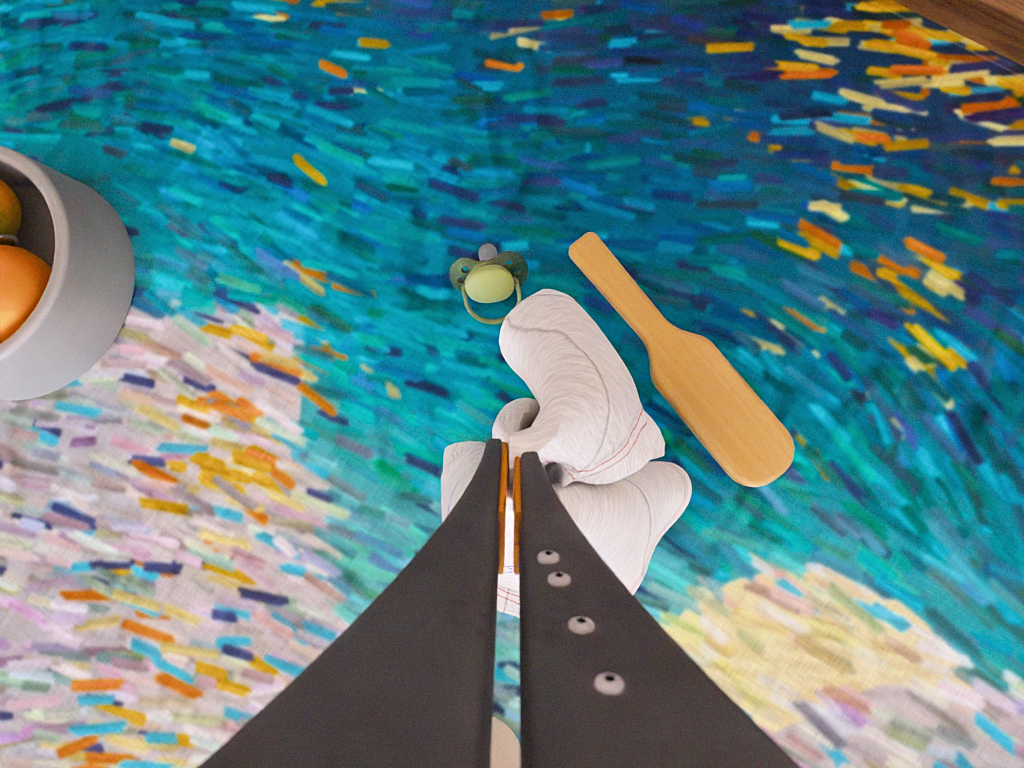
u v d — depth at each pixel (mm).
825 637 486
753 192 538
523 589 106
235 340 560
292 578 527
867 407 506
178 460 549
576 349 204
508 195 556
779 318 522
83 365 557
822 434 507
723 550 501
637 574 406
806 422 509
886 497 496
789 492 503
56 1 624
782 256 529
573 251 507
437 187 563
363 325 552
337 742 73
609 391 202
